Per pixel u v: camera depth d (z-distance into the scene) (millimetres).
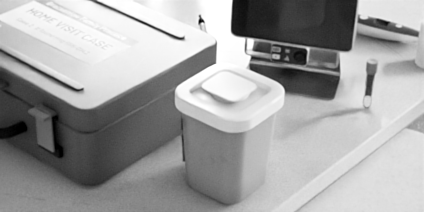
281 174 1294
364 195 1424
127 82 1246
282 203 1243
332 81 1494
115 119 1230
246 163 1207
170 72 1281
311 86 1480
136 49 1319
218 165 1204
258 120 1169
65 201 1235
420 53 1531
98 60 1290
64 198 1240
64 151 1249
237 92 1186
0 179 1271
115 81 1247
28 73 1259
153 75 1262
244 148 1187
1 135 1268
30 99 1252
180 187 1265
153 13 1409
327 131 1383
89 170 1240
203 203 1238
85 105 1198
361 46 1596
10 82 1267
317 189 1302
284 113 1420
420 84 1498
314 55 1502
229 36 1614
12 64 1277
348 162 1345
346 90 1478
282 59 1440
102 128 1219
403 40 1595
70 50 1311
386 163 1492
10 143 1340
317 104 1443
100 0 1434
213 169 1214
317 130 1385
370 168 1480
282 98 1198
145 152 1307
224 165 1198
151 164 1306
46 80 1245
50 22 1377
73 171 1254
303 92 1465
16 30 1356
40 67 1267
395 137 1558
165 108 1303
